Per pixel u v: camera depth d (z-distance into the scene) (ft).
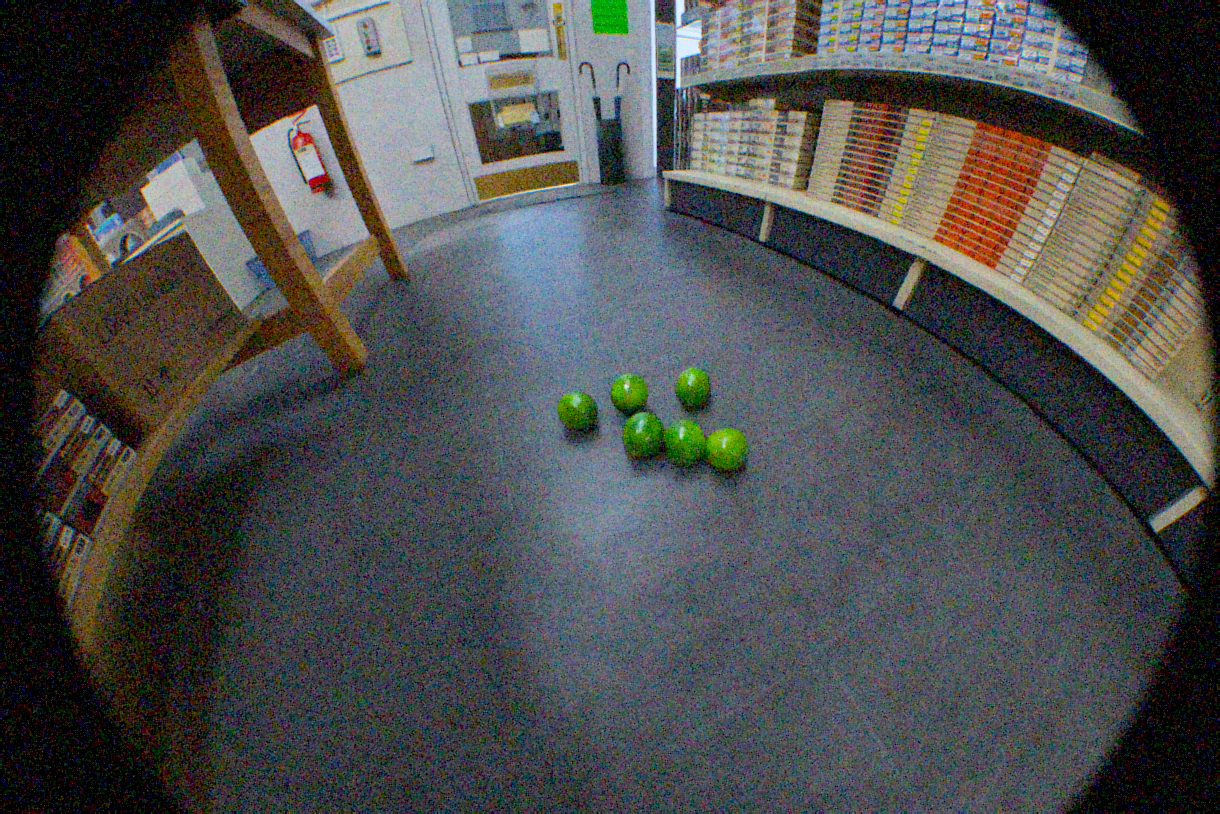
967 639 0.655
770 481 1.143
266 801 0.357
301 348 2.243
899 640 0.711
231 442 1.455
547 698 0.709
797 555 0.942
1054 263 1.008
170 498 1.126
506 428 1.404
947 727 0.506
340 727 0.589
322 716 0.599
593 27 4.563
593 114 6.046
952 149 1.277
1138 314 0.609
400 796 0.490
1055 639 0.538
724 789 0.532
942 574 0.815
